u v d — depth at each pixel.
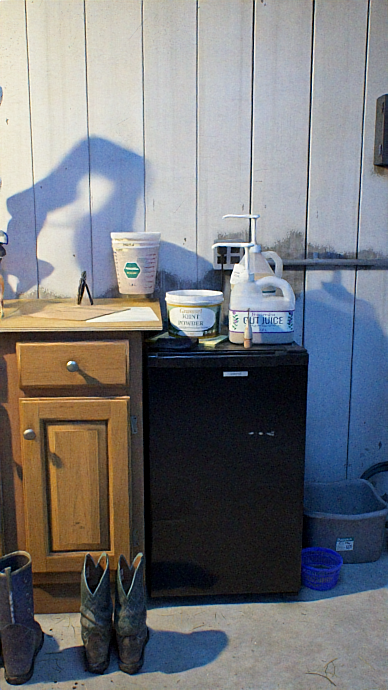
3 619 1.681
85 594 1.709
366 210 2.456
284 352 1.936
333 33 2.329
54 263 2.417
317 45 2.333
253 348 1.984
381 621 1.988
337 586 2.175
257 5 2.295
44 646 1.871
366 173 2.430
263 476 1.987
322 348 2.545
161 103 2.336
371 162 2.423
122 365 1.863
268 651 1.850
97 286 2.444
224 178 2.399
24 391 1.879
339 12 2.317
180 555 2.018
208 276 2.463
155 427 1.935
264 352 1.955
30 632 1.722
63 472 1.913
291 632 1.935
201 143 2.371
